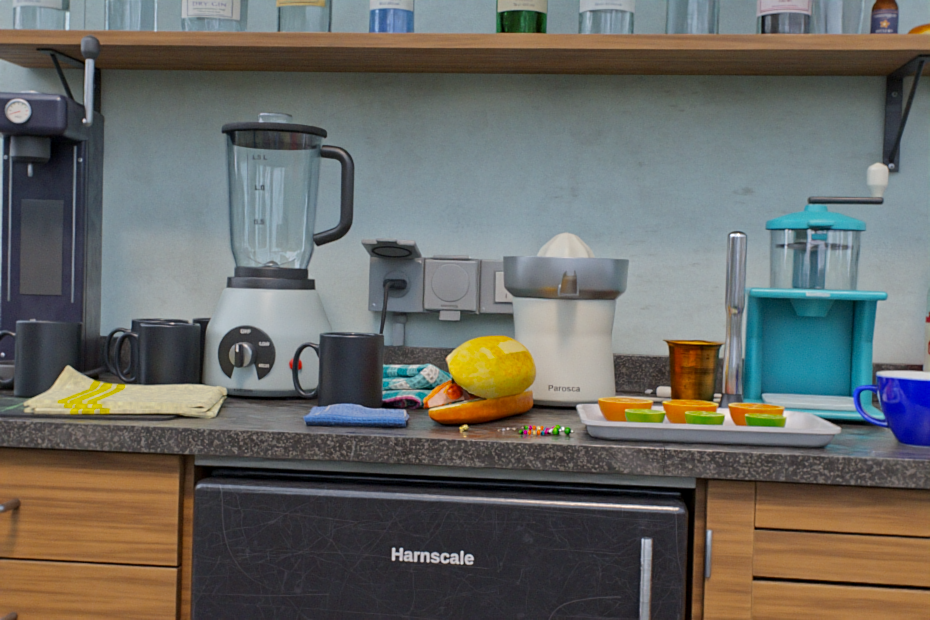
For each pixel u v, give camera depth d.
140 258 1.967
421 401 1.548
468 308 1.848
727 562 1.277
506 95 1.894
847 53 1.651
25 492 1.362
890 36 1.621
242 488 1.315
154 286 1.966
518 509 1.280
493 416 1.426
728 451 1.255
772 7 1.689
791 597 1.275
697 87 1.861
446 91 1.904
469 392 1.383
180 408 1.397
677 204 1.869
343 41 1.703
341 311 1.932
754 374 1.652
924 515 1.254
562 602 1.278
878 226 1.837
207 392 1.514
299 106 1.931
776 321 1.685
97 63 1.904
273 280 1.623
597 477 1.309
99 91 1.958
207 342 1.645
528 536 1.280
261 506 1.312
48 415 1.365
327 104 1.926
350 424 1.358
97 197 1.819
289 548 1.309
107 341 1.744
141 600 1.350
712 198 1.863
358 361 1.473
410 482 1.358
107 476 1.351
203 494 1.319
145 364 1.605
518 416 1.506
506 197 1.898
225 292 1.649
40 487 1.360
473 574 1.288
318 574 1.307
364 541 1.300
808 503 1.267
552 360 1.584
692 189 1.866
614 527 1.270
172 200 1.958
